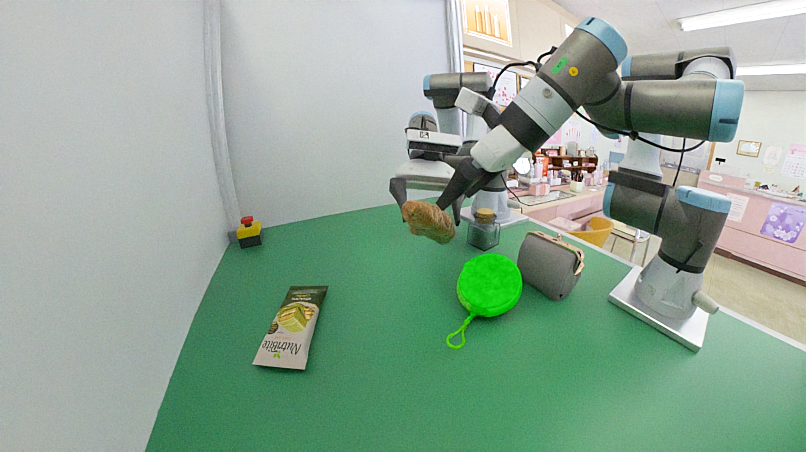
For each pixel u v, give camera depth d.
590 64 0.162
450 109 0.589
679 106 0.130
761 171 1.576
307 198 0.799
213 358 0.265
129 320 0.178
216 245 0.544
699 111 0.115
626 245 2.186
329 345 0.315
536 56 1.467
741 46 0.878
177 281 0.316
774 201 1.007
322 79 0.682
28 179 0.079
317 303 0.372
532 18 1.335
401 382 0.257
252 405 0.210
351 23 0.640
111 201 0.180
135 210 0.227
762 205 1.121
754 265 1.238
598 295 0.351
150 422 0.149
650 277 0.282
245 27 0.514
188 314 0.325
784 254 0.944
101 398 0.106
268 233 0.718
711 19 0.768
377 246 0.606
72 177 0.123
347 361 0.288
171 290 0.290
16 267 0.066
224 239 0.617
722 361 0.153
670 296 0.244
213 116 0.553
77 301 0.114
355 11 0.626
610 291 0.353
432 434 0.190
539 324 0.319
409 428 0.199
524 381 0.234
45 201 0.094
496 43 1.316
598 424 0.157
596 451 0.133
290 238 0.674
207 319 0.341
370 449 0.177
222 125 0.580
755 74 1.119
